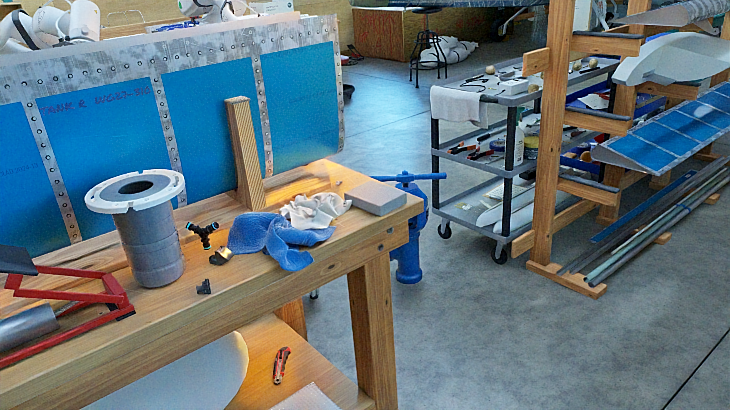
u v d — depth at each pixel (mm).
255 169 1261
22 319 886
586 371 1911
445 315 2254
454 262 2622
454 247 2751
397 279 2507
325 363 1730
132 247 993
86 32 1414
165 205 997
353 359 2051
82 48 1138
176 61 1106
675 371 1881
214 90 1179
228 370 1603
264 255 1134
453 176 3584
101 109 1041
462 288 2421
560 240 2740
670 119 2633
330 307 2361
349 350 2099
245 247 1161
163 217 995
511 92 2282
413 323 2221
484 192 2931
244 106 1193
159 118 1120
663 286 2330
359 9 7474
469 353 2036
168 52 1090
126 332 928
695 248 2584
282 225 1158
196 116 1171
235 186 1319
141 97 1083
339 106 1422
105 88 1034
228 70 1185
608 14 8153
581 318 2175
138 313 976
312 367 1718
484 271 2532
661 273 2418
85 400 941
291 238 1125
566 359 1972
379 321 1471
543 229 2399
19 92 946
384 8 7212
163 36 1237
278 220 1156
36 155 993
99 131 1051
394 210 1284
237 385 1600
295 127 1353
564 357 1982
